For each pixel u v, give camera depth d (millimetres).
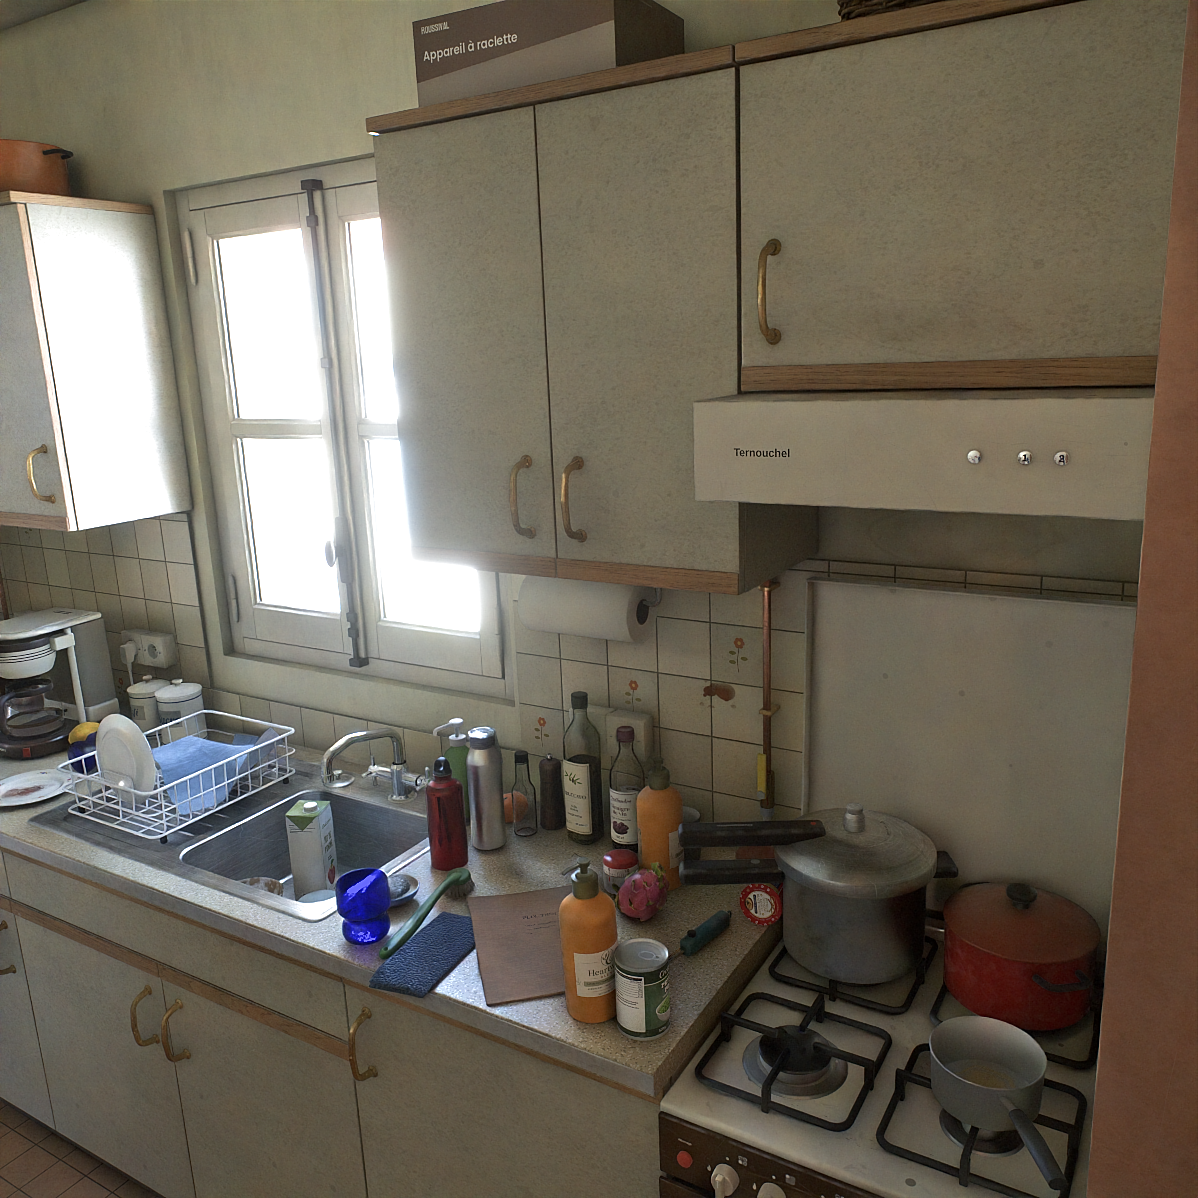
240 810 2174
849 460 1166
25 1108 2418
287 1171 1892
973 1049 1326
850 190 1242
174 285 2380
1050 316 1160
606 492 1516
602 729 1955
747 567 1452
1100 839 1507
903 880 1451
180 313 2398
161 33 2225
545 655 2039
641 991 1378
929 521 1601
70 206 2190
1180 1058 869
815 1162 1235
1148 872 849
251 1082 1889
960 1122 1285
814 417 1176
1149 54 1059
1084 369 1150
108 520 2328
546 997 1499
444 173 1540
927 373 1239
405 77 1924
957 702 1579
